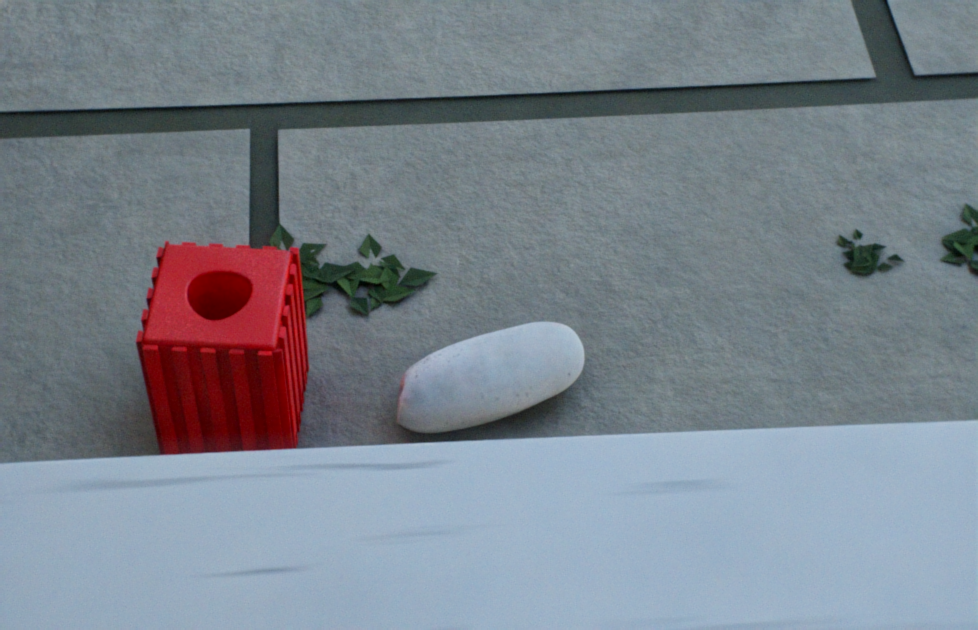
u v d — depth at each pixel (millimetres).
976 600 323
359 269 683
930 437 348
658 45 783
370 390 643
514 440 345
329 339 659
